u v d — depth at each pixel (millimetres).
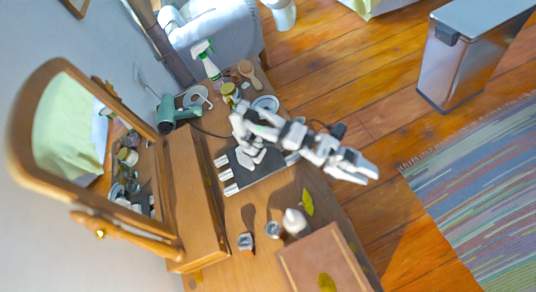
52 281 371
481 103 1611
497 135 1464
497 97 1595
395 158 1618
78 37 760
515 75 1636
